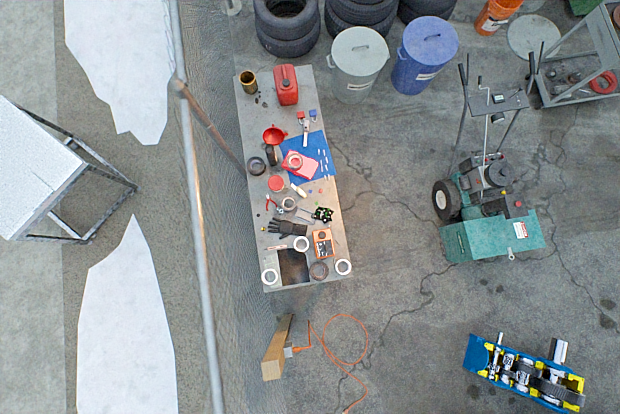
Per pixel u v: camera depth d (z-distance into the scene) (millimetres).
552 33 3227
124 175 2875
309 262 1928
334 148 3011
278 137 2055
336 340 2699
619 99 3110
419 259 2824
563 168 2981
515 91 2190
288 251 1937
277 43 2977
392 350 2685
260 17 2792
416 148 3013
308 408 2601
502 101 2159
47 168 2149
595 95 2932
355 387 2631
